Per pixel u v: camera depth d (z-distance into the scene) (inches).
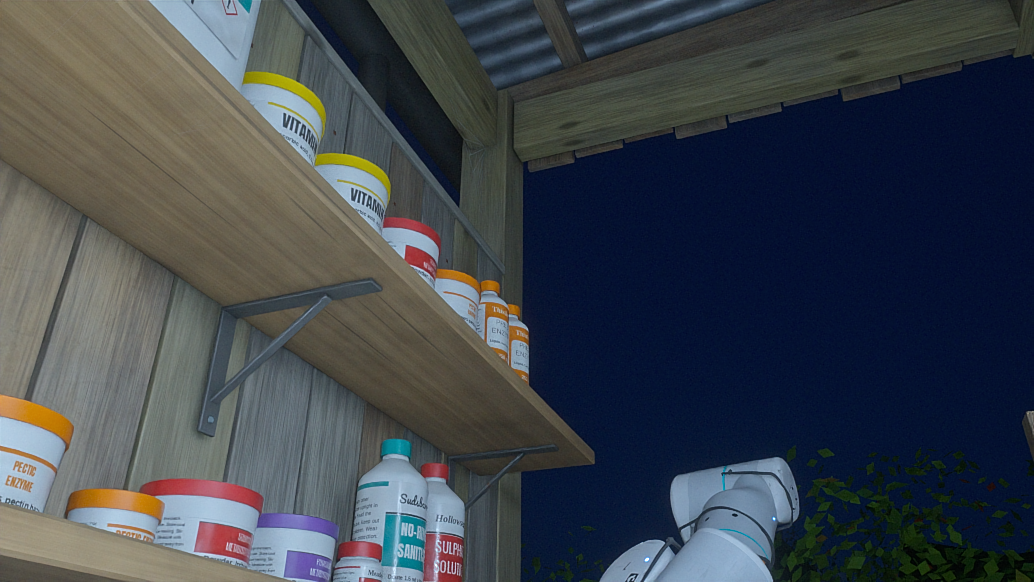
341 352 39.73
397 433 49.03
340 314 36.16
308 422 40.69
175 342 33.03
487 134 77.22
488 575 57.81
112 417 29.45
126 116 24.67
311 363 40.93
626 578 35.28
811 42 72.05
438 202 60.70
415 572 37.57
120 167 26.89
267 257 31.89
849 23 71.50
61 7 20.99
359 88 51.26
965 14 67.69
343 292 33.95
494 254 69.42
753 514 43.94
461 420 48.15
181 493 26.54
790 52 72.38
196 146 25.90
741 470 49.22
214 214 29.28
